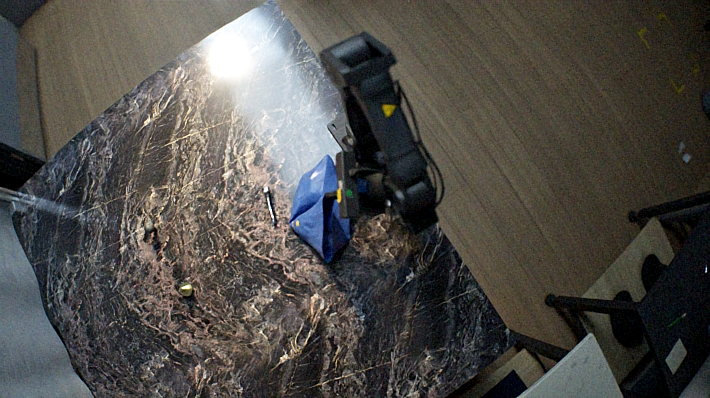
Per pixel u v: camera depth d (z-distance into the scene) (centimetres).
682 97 192.5
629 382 151.5
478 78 190.5
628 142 184.7
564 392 87.7
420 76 190.3
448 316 91.8
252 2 199.6
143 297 91.8
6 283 76.2
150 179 98.5
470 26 197.2
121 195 97.5
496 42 195.4
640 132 186.2
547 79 191.4
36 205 96.4
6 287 75.5
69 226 95.3
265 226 96.2
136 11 200.2
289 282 93.5
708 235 101.0
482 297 92.7
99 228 95.4
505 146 183.2
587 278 169.5
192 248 94.8
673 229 174.1
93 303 90.9
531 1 202.5
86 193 97.4
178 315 91.1
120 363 87.5
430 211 69.2
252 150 100.2
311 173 96.1
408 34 195.3
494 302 167.8
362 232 96.1
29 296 84.9
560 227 175.0
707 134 187.5
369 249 95.3
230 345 89.9
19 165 161.0
